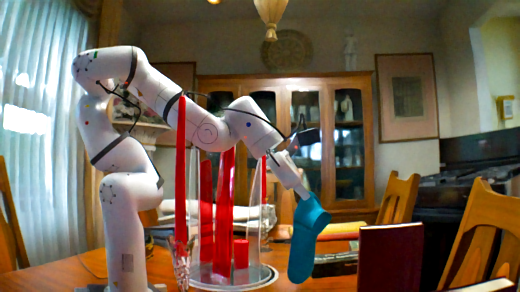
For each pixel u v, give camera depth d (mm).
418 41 3157
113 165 706
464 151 2021
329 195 2501
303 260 681
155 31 3461
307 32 3293
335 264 897
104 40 2246
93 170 1962
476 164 1913
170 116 726
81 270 756
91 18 2087
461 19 2645
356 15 3284
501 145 1774
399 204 1198
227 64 3283
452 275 611
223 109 764
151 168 787
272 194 2303
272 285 835
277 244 1327
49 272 667
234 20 3402
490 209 558
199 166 1037
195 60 3327
